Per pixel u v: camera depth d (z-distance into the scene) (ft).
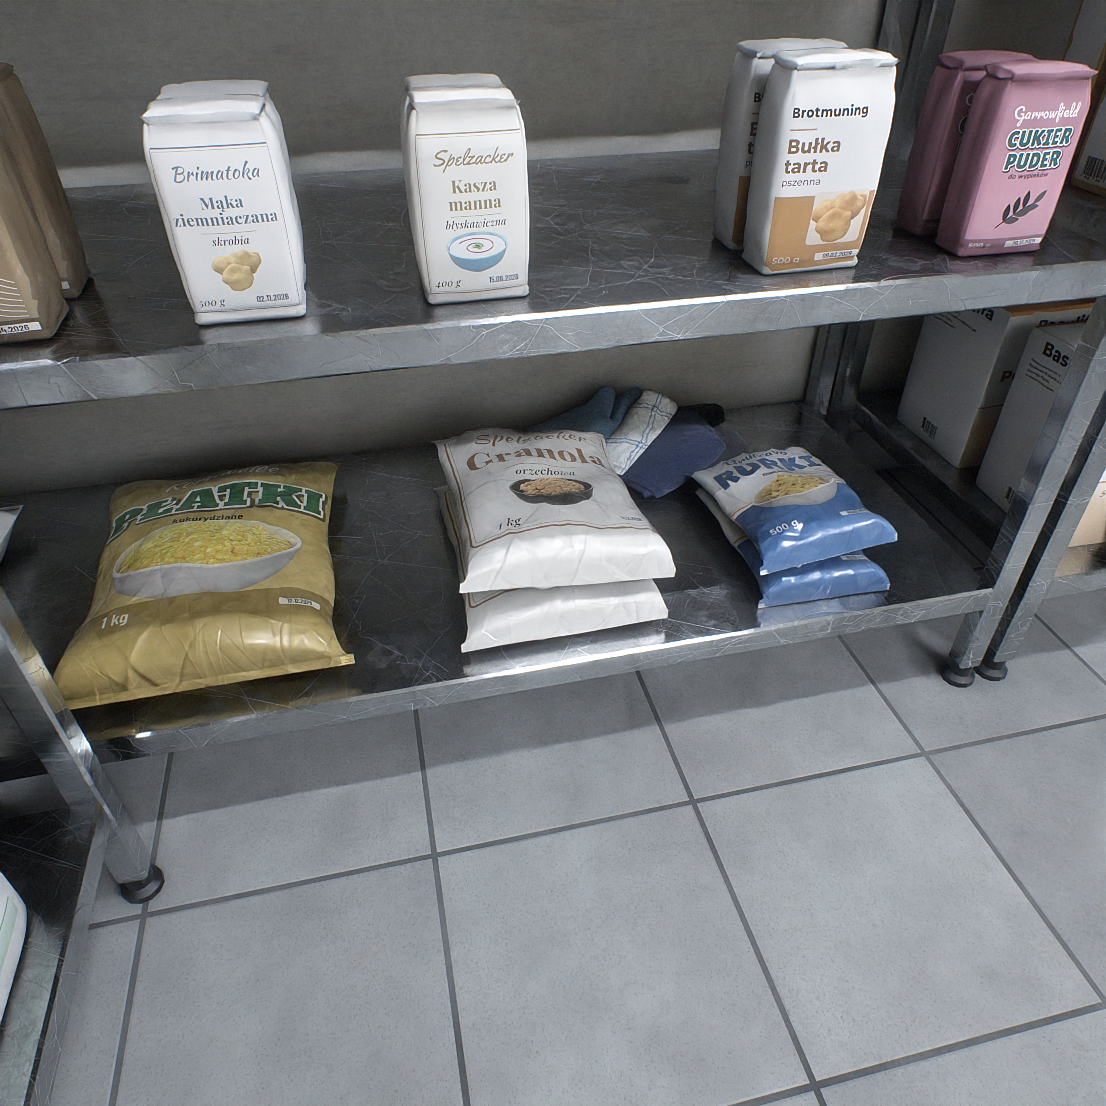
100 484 3.836
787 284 2.260
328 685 2.833
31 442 3.687
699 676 3.616
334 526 3.565
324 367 2.056
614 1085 2.360
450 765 3.246
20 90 2.013
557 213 2.799
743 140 2.287
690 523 3.570
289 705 2.763
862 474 3.872
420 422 4.067
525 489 2.992
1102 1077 2.370
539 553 2.734
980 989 2.564
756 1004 2.533
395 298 2.193
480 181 1.969
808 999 2.543
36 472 3.777
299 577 2.907
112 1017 2.512
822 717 3.429
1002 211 2.340
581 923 2.738
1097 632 3.823
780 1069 2.390
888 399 4.461
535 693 3.542
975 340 3.648
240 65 3.016
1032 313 3.454
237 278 1.988
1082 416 2.754
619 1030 2.476
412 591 3.222
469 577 2.713
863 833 2.999
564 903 2.793
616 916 2.756
